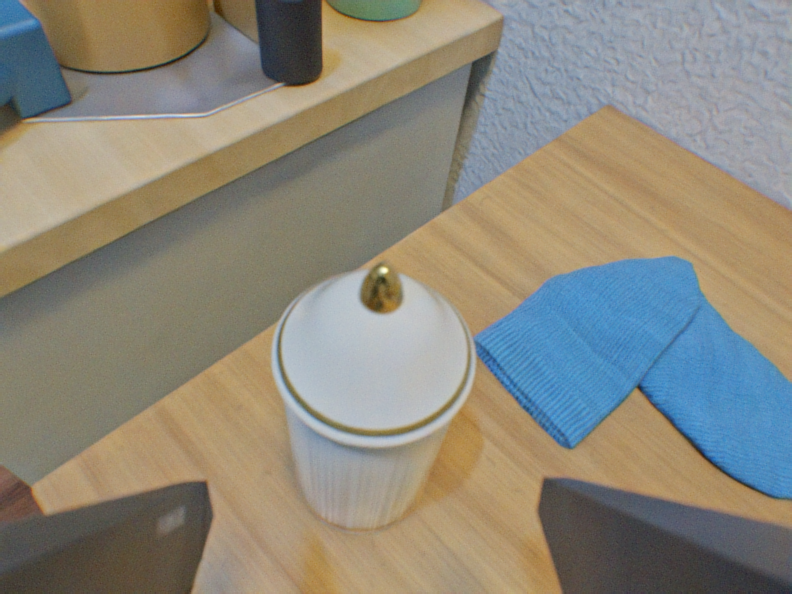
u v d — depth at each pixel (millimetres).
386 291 130
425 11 415
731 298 301
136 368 395
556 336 265
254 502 219
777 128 334
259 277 431
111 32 316
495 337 260
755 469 235
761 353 282
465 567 211
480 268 299
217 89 335
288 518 216
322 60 348
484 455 238
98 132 307
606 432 249
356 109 371
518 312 272
